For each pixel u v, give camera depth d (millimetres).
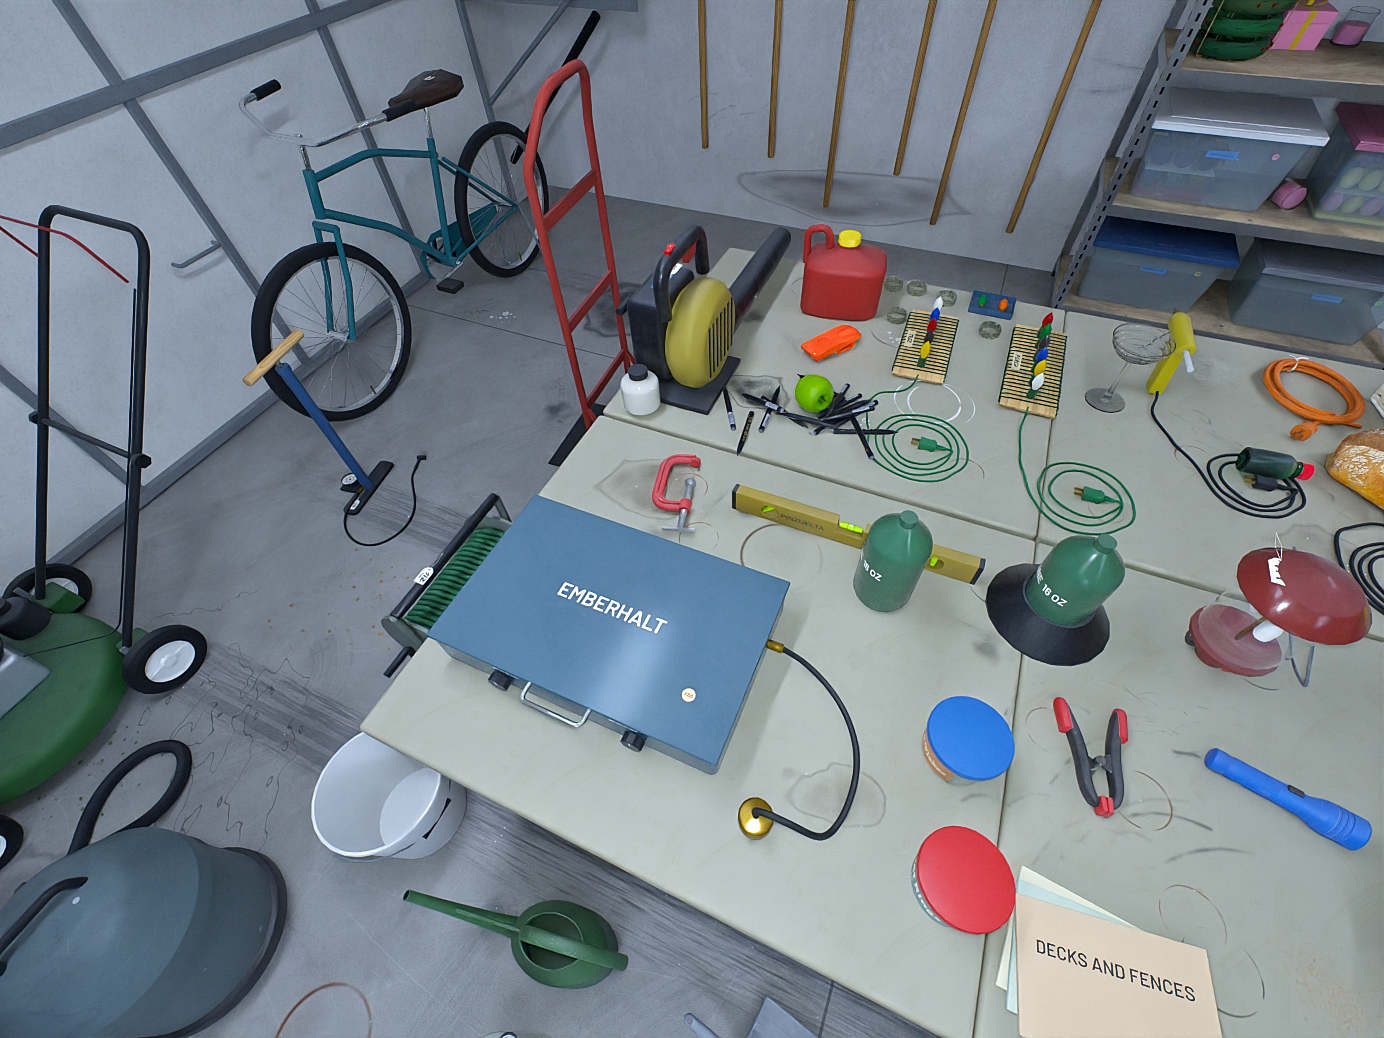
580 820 831
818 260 1432
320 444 2385
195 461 2319
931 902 689
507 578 977
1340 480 1118
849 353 1432
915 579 931
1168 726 876
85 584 1935
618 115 3231
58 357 1889
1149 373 1346
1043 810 815
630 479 1214
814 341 1417
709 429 1293
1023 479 1173
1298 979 697
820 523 1079
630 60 3001
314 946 1370
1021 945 712
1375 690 896
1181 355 1219
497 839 1490
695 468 1225
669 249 1101
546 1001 1293
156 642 1660
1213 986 696
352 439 2395
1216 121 2040
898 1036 1235
